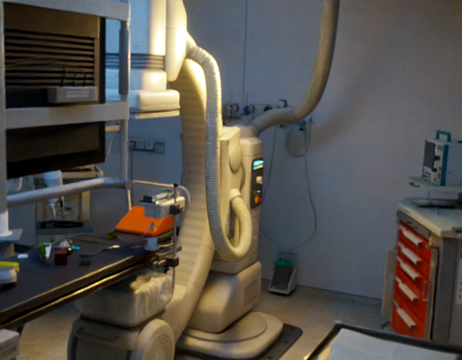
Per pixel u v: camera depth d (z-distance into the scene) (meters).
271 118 4.601
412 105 4.750
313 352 1.892
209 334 4.090
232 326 4.233
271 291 5.306
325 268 5.206
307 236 5.236
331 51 4.199
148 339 3.239
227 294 4.147
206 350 3.976
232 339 4.041
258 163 4.341
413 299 3.593
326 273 5.208
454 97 4.619
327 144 5.064
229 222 4.115
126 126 2.645
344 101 4.962
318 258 5.221
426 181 3.950
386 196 4.920
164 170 5.731
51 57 2.209
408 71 4.731
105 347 3.267
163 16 3.205
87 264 2.835
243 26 5.234
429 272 3.439
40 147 2.204
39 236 4.557
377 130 4.883
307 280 5.287
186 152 4.040
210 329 4.106
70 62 2.300
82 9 2.285
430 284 3.389
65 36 2.288
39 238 4.559
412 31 4.682
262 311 4.852
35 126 2.172
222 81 5.377
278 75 5.161
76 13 2.301
